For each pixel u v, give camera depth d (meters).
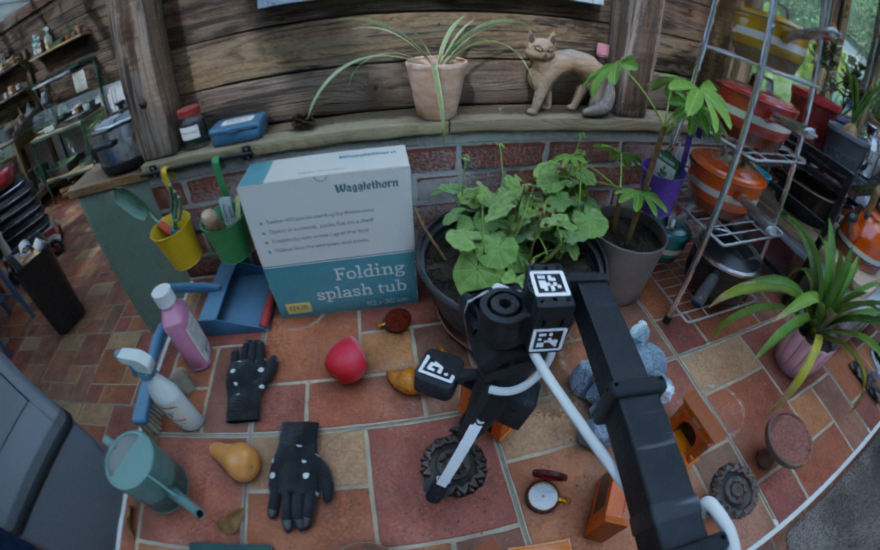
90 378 1.208
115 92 2.571
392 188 0.688
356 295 0.825
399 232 0.750
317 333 0.793
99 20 2.159
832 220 0.664
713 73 0.899
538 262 0.774
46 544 0.323
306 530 0.464
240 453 0.498
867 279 0.631
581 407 0.659
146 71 0.582
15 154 2.038
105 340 1.399
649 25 0.759
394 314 0.767
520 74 0.892
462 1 0.755
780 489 0.458
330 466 0.559
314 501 0.490
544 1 0.783
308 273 0.761
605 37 0.862
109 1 0.459
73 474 0.482
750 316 0.824
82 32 2.081
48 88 2.269
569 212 0.801
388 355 0.755
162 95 0.636
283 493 0.492
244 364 0.680
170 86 0.668
